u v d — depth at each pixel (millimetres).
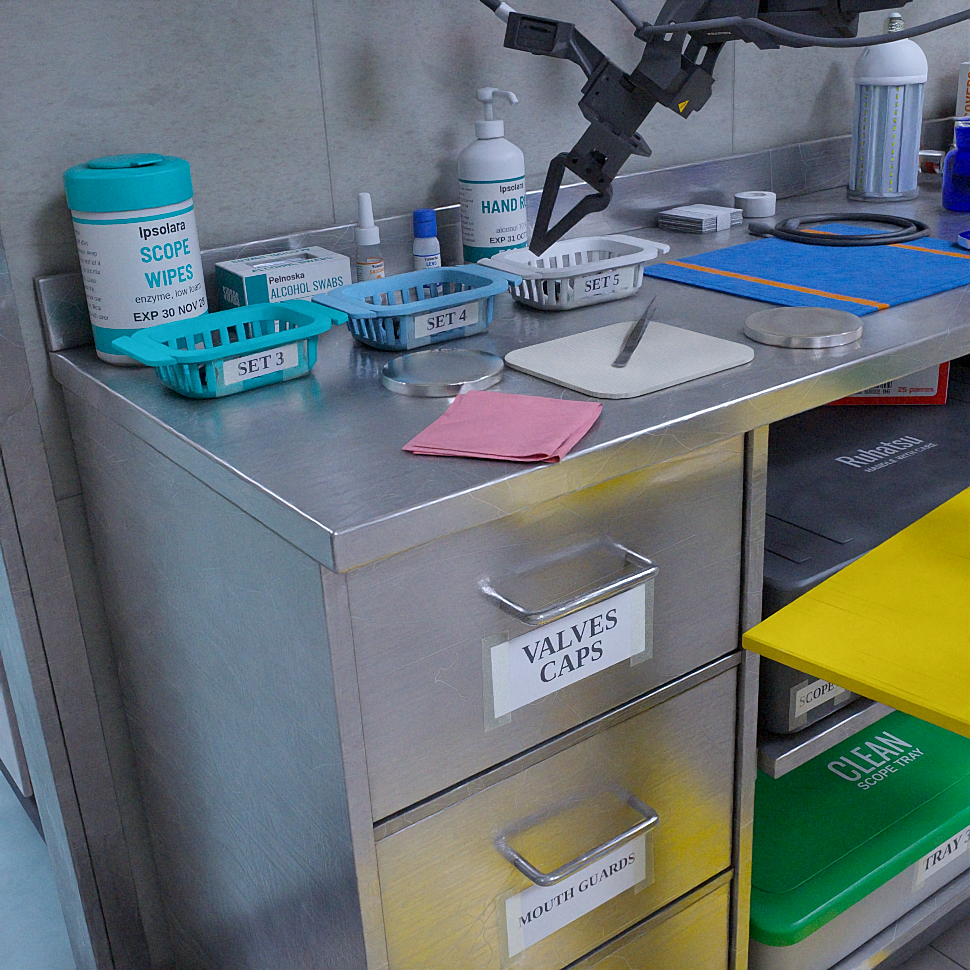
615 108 894
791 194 1668
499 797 928
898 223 1459
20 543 1183
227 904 1155
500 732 908
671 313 1146
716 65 1542
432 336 1083
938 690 763
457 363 1000
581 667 940
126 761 1325
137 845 1363
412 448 845
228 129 1191
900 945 1390
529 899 982
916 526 982
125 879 1364
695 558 984
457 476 801
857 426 1416
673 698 1019
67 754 1277
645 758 1019
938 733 1516
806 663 807
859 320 1054
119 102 1123
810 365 978
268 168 1227
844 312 1080
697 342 1038
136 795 1344
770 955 1272
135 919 1388
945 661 793
